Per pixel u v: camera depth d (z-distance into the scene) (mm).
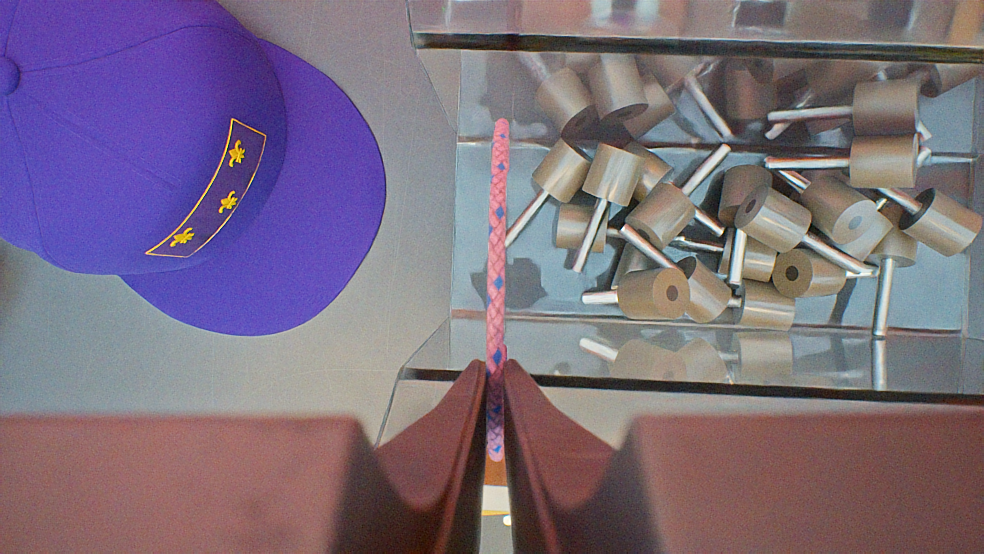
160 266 390
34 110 317
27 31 319
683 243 402
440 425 97
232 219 397
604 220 388
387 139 430
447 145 428
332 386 436
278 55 425
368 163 426
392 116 430
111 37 326
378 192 428
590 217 382
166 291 430
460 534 80
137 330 442
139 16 334
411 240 431
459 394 113
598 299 401
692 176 383
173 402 442
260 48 412
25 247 364
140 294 434
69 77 318
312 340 436
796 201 393
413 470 78
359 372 434
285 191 422
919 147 371
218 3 408
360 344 434
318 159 423
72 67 319
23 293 446
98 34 325
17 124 318
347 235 427
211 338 439
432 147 429
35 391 447
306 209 424
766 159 381
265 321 432
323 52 431
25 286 446
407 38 428
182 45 335
